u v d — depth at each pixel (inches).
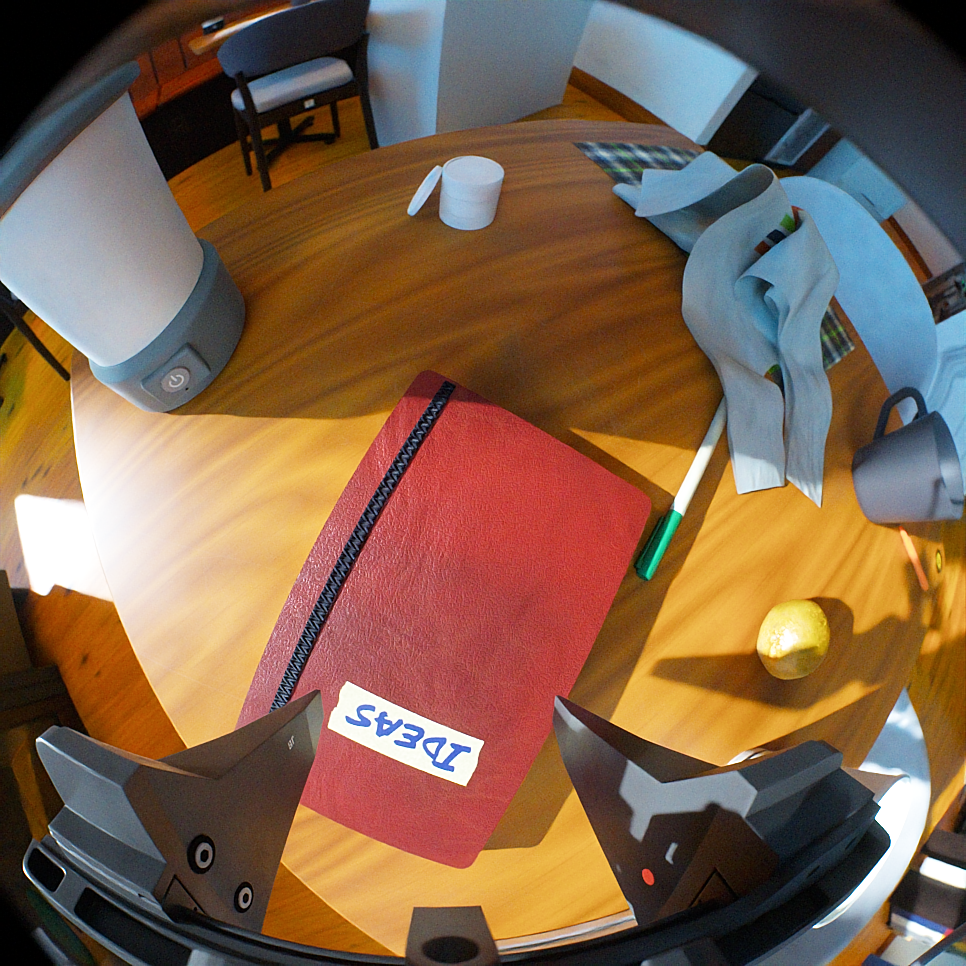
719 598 8.00
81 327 2.63
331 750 5.38
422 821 5.51
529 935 5.91
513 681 6.23
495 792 5.87
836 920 7.83
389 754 5.59
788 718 8.15
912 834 8.62
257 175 35.48
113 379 3.99
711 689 7.69
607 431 7.89
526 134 9.11
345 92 24.15
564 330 8.02
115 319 3.10
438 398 6.56
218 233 6.42
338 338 6.89
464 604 6.23
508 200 8.35
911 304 15.95
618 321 8.40
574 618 6.60
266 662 5.35
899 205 55.73
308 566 5.74
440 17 16.87
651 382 8.34
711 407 8.67
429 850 5.43
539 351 7.81
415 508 6.26
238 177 34.67
